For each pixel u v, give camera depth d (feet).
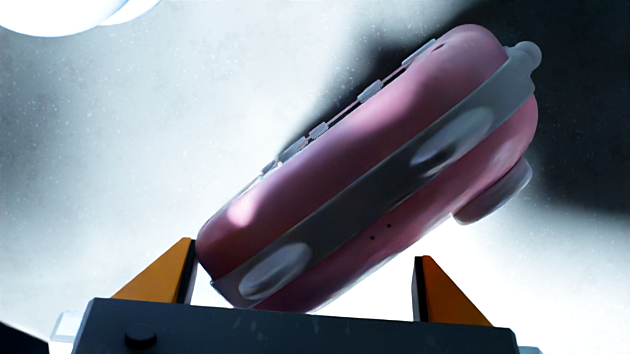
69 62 1.215
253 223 0.903
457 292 0.923
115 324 0.722
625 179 1.155
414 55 1.050
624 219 1.163
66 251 1.255
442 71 0.873
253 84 1.191
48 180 1.243
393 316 1.216
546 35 1.140
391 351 0.717
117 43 1.204
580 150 1.156
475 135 0.846
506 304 1.196
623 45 1.131
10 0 0.973
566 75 1.145
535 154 1.164
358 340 0.726
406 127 0.872
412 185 0.870
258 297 0.903
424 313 0.908
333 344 0.720
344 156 0.883
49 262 1.260
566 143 1.157
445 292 0.921
